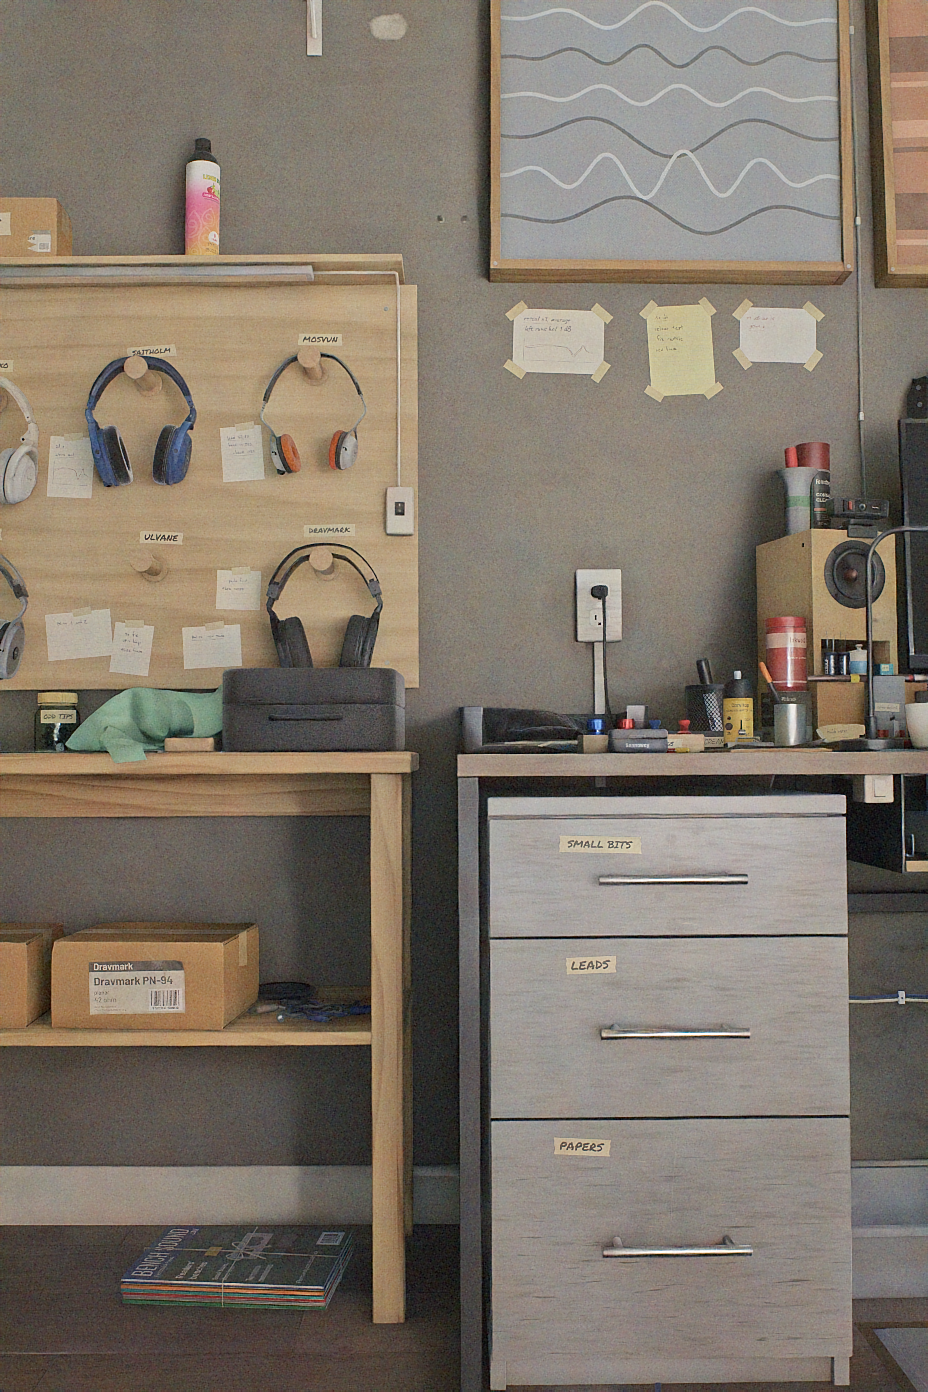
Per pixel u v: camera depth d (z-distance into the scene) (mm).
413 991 2186
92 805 2146
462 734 1837
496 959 1586
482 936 1938
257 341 2203
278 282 2195
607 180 2187
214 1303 1830
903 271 2175
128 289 2206
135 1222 2155
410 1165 2108
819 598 1927
